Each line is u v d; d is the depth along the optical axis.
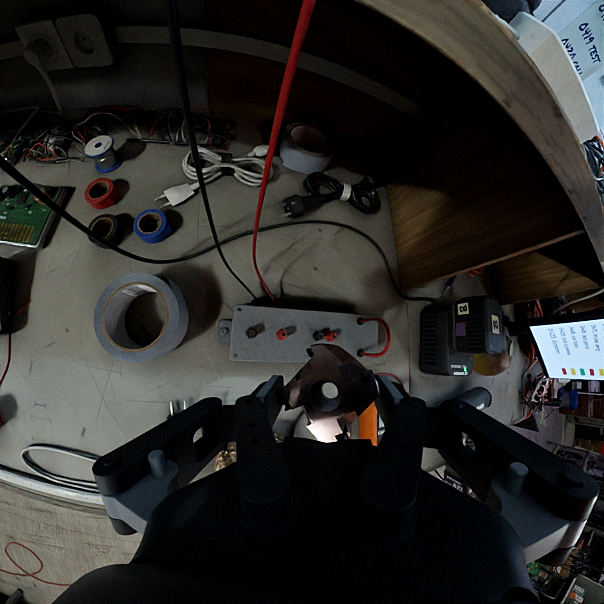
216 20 0.168
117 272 0.235
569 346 0.274
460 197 0.243
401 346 0.344
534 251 0.388
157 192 0.273
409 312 0.365
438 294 0.402
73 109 0.243
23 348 0.170
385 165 0.424
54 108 0.227
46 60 0.119
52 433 0.162
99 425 0.189
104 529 0.565
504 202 0.181
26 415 0.153
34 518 0.428
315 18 0.173
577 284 0.285
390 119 0.329
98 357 0.207
